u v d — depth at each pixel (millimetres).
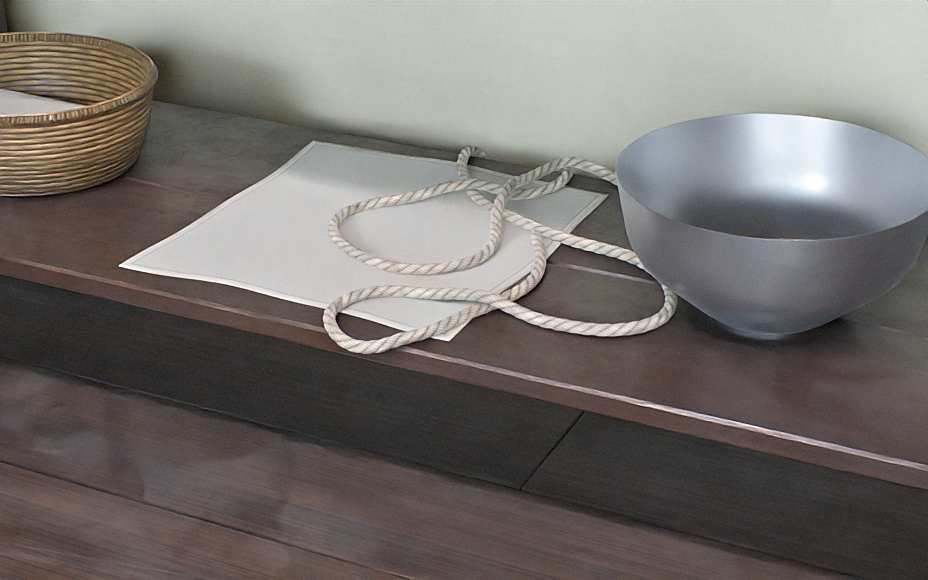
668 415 1447
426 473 1736
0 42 2013
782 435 1407
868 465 1381
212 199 1839
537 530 1646
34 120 1782
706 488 1703
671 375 1492
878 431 1406
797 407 1442
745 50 1870
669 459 1750
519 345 1544
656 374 1494
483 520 1662
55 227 1784
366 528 1654
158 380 1912
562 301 1617
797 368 1499
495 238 1714
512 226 1764
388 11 2051
